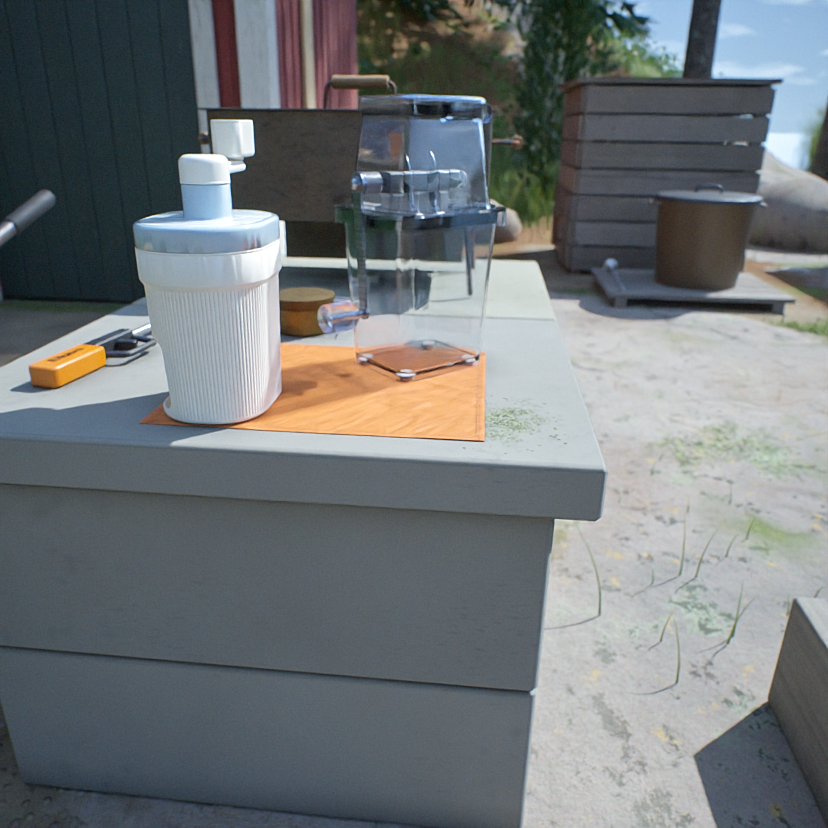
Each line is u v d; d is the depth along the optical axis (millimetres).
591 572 1154
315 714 684
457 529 587
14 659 699
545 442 577
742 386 2003
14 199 2683
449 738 677
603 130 3235
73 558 640
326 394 672
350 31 3845
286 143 998
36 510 625
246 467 567
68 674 698
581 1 4957
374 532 596
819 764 754
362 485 562
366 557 607
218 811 744
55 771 753
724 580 1137
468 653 633
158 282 549
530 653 626
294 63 2770
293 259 1353
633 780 785
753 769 800
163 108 2505
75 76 2496
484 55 7351
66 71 2492
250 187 1025
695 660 965
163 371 732
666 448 1607
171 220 566
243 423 604
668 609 1067
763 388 1990
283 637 648
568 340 2418
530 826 732
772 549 1223
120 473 582
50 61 2485
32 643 684
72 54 2470
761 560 1191
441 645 633
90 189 2638
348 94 3871
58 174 2630
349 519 594
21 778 769
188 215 573
